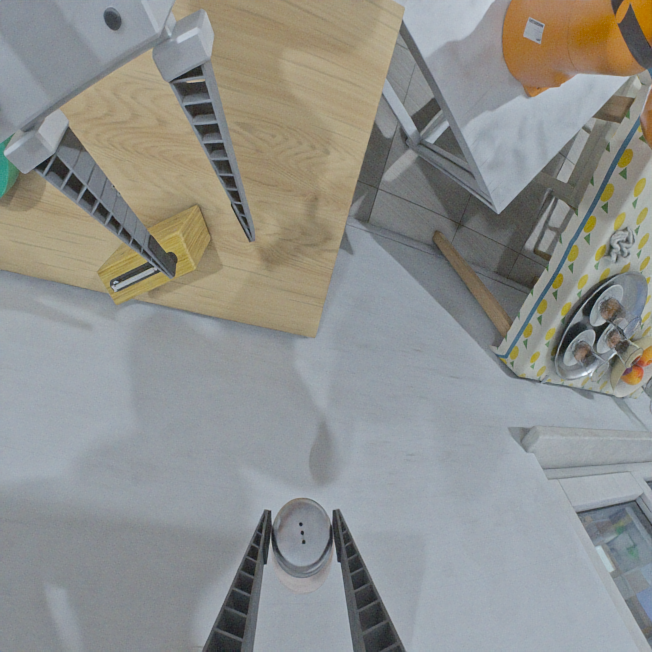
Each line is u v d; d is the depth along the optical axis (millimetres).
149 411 380
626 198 513
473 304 1070
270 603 279
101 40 85
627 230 540
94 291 490
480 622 320
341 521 169
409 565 353
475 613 327
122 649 208
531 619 336
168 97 345
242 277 503
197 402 421
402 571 345
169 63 106
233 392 458
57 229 402
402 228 1300
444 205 1264
